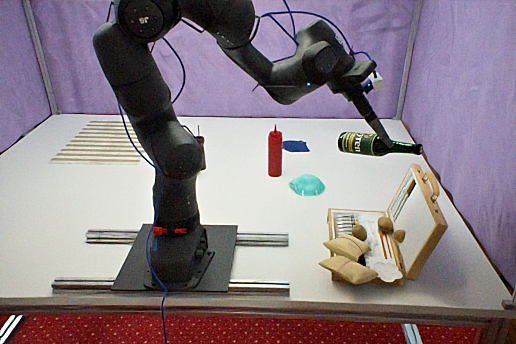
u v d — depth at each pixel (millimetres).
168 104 1049
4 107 1967
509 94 1262
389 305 1171
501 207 1273
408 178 1409
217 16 934
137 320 2280
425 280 1249
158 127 1097
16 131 2064
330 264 1206
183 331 2216
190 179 1094
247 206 1576
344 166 1844
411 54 2130
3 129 1958
